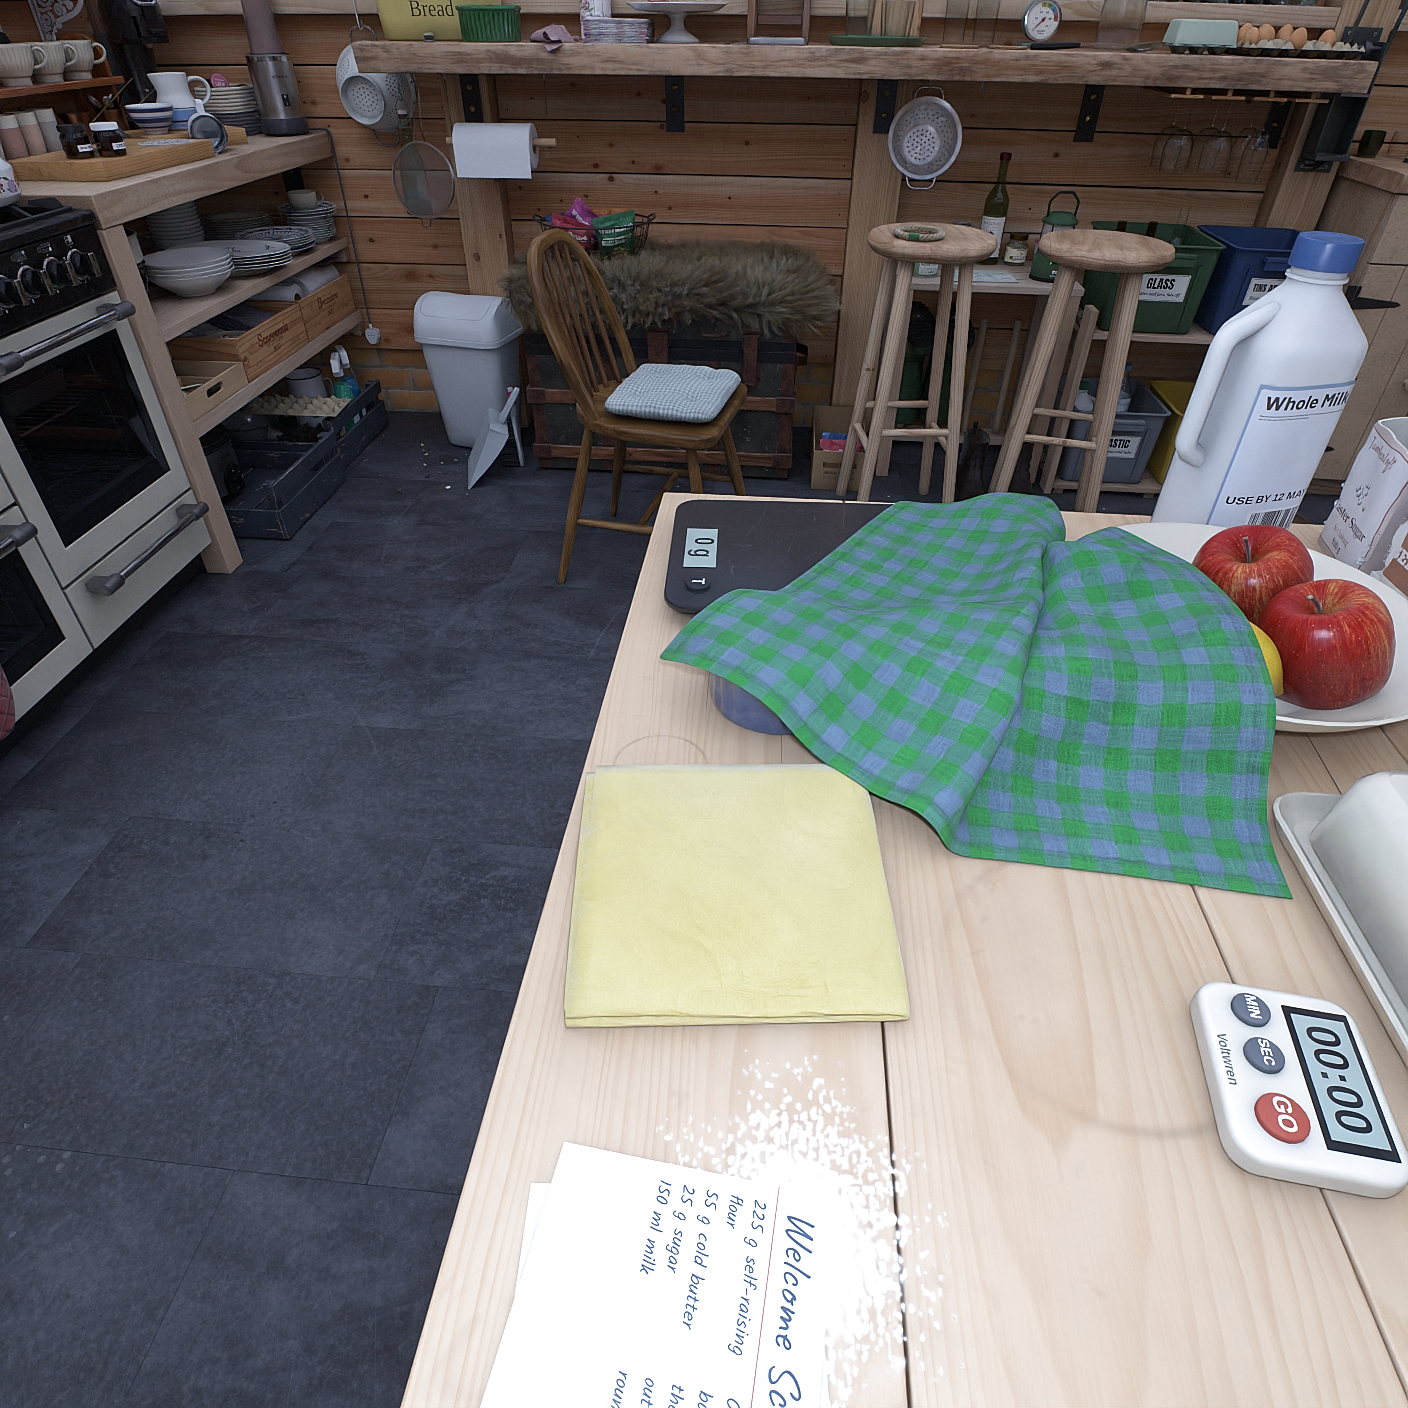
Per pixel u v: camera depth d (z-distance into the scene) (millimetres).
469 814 1678
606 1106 349
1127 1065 364
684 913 407
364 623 2188
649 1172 327
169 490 2122
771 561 655
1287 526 665
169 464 2116
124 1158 1170
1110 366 2236
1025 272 2639
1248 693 468
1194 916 424
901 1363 283
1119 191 2637
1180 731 479
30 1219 1107
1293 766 508
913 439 3045
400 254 2935
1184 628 507
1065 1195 323
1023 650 496
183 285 2234
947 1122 345
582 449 2142
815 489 2809
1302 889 437
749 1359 282
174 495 2141
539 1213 317
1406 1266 304
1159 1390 276
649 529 2200
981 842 459
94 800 1698
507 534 2557
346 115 2693
